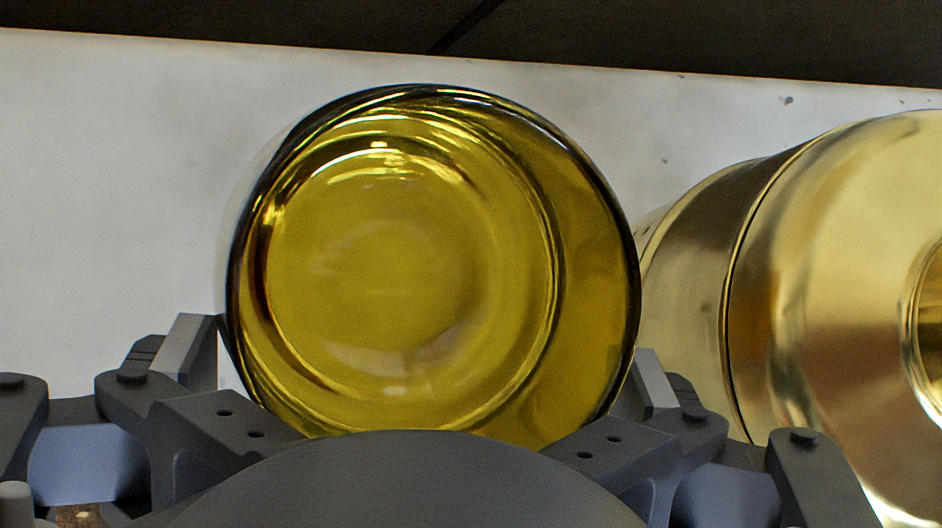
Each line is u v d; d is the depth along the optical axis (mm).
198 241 405
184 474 207
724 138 480
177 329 251
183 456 205
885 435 280
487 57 891
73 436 218
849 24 858
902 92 519
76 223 390
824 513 206
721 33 863
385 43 845
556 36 850
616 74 467
